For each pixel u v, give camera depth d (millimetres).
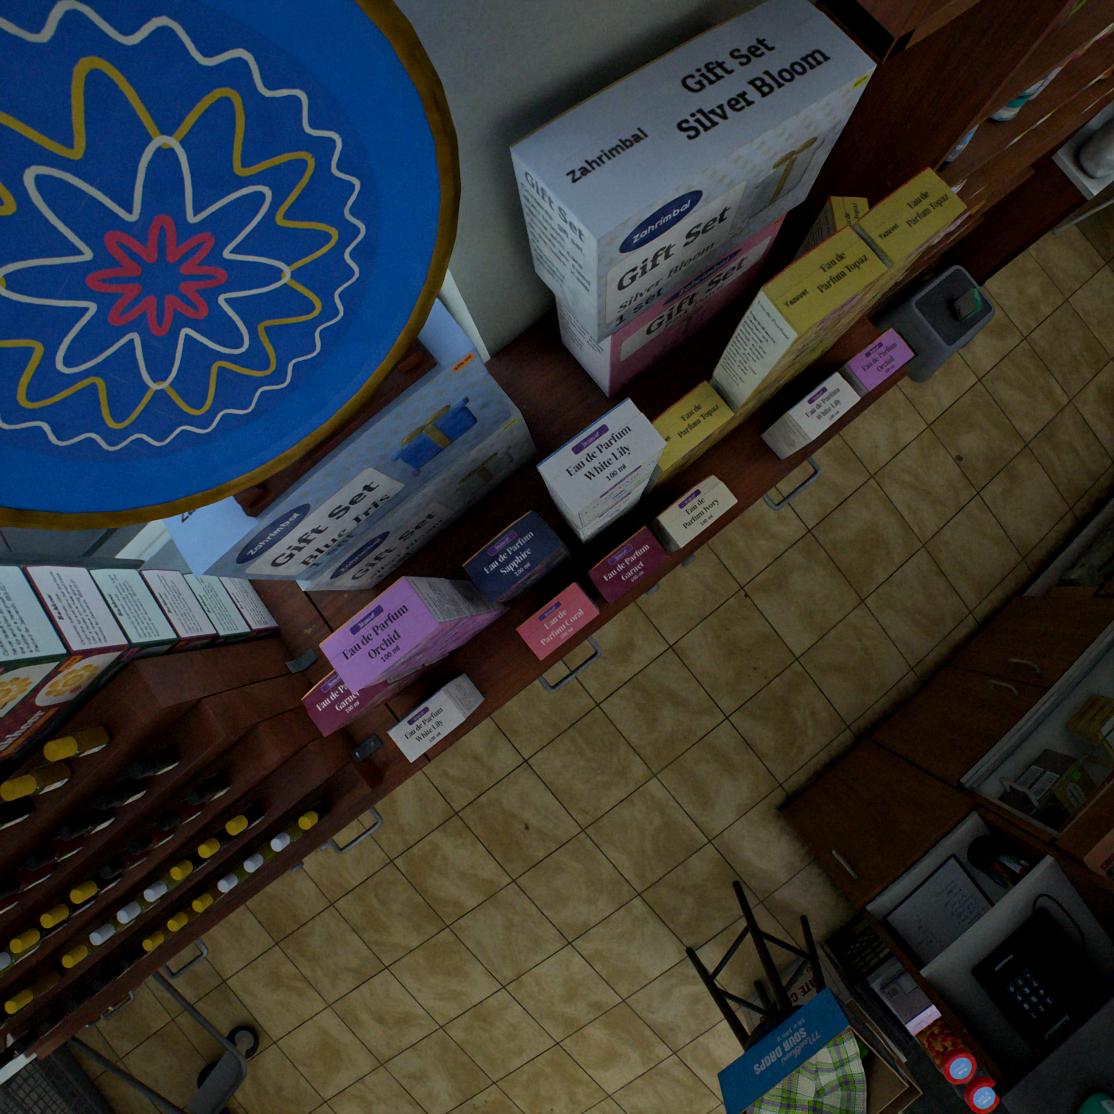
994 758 1330
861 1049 1251
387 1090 1871
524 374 823
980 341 2022
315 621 805
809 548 1980
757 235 621
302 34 210
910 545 1980
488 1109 1867
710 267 615
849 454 1998
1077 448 2000
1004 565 1976
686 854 1924
